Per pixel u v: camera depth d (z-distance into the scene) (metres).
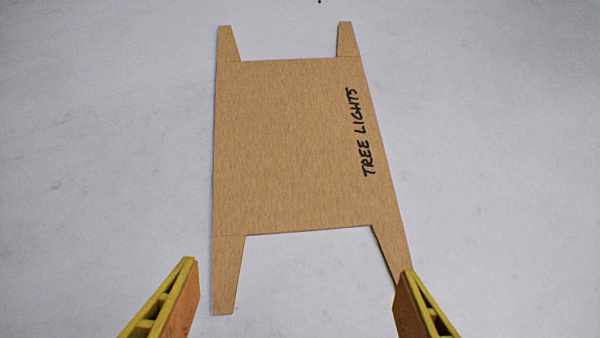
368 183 0.266
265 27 0.352
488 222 0.259
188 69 0.320
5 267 0.225
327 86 0.311
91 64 0.320
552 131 0.306
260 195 0.258
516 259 0.246
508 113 0.313
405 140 0.292
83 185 0.259
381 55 0.340
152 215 0.251
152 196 0.258
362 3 0.379
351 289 0.232
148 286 0.226
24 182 0.258
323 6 0.373
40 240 0.236
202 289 0.228
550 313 0.227
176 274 0.111
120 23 0.349
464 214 0.262
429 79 0.327
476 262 0.244
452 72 0.334
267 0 0.374
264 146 0.278
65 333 0.208
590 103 0.327
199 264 0.236
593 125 0.313
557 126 0.309
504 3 0.398
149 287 0.226
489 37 0.364
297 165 0.271
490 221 0.260
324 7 0.372
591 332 0.220
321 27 0.356
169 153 0.276
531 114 0.314
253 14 0.361
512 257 0.246
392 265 0.237
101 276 0.227
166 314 0.094
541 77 0.339
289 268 0.237
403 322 0.113
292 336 0.216
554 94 0.329
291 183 0.264
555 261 0.245
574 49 0.367
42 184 0.258
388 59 0.337
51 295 0.219
